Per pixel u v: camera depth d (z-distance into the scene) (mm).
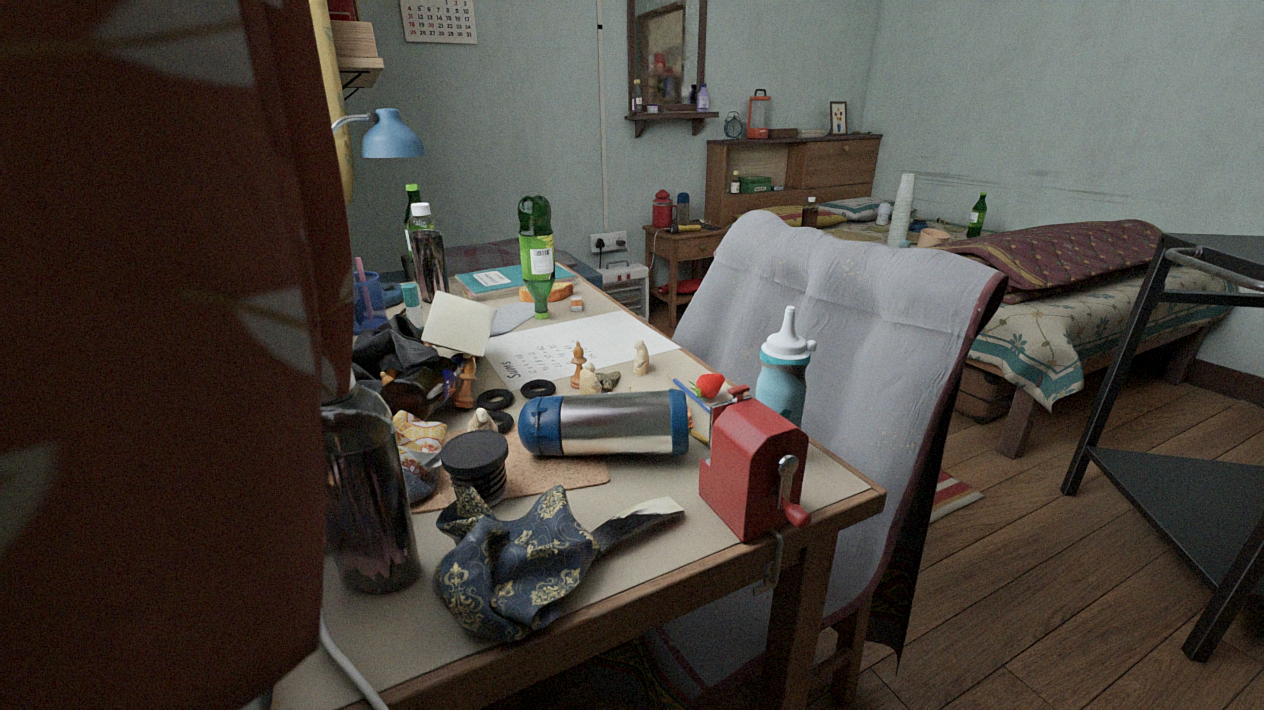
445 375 666
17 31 94
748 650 710
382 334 683
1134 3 2183
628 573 451
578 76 2578
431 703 371
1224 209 2062
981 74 2759
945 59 2909
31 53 96
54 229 103
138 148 109
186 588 137
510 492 546
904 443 736
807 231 912
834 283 828
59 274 105
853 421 824
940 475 1711
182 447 128
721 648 698
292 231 236
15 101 96
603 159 2774
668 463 592
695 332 1091
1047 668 1127
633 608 431
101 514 120
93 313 110
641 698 831
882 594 1032
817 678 934
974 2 2724
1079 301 1751
